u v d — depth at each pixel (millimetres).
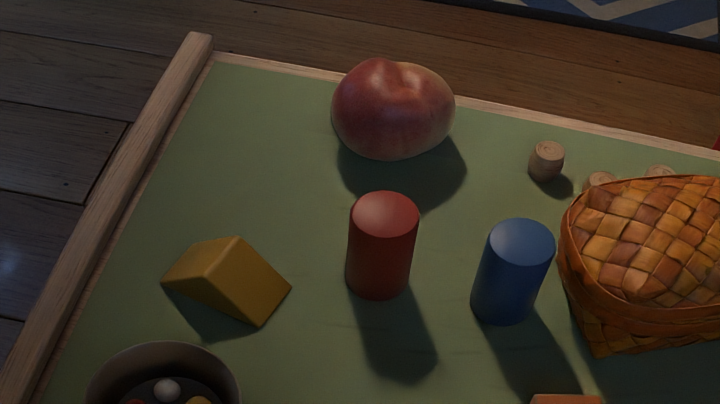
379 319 605
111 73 1440
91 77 1431
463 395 583
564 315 625
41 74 1423
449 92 647
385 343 596
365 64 634
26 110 1376
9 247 1236
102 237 597
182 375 558
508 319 603
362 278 588
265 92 704
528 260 548
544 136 714
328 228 640
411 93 625
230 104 693
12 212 1269
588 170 701
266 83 710
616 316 570
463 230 654
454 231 652
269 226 635
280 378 573
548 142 673
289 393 568
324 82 718
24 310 1186
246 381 568
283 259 621
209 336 582
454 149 695
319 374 578
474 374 592
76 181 1313
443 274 631
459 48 1567
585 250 565
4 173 1305
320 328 596
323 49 1526
